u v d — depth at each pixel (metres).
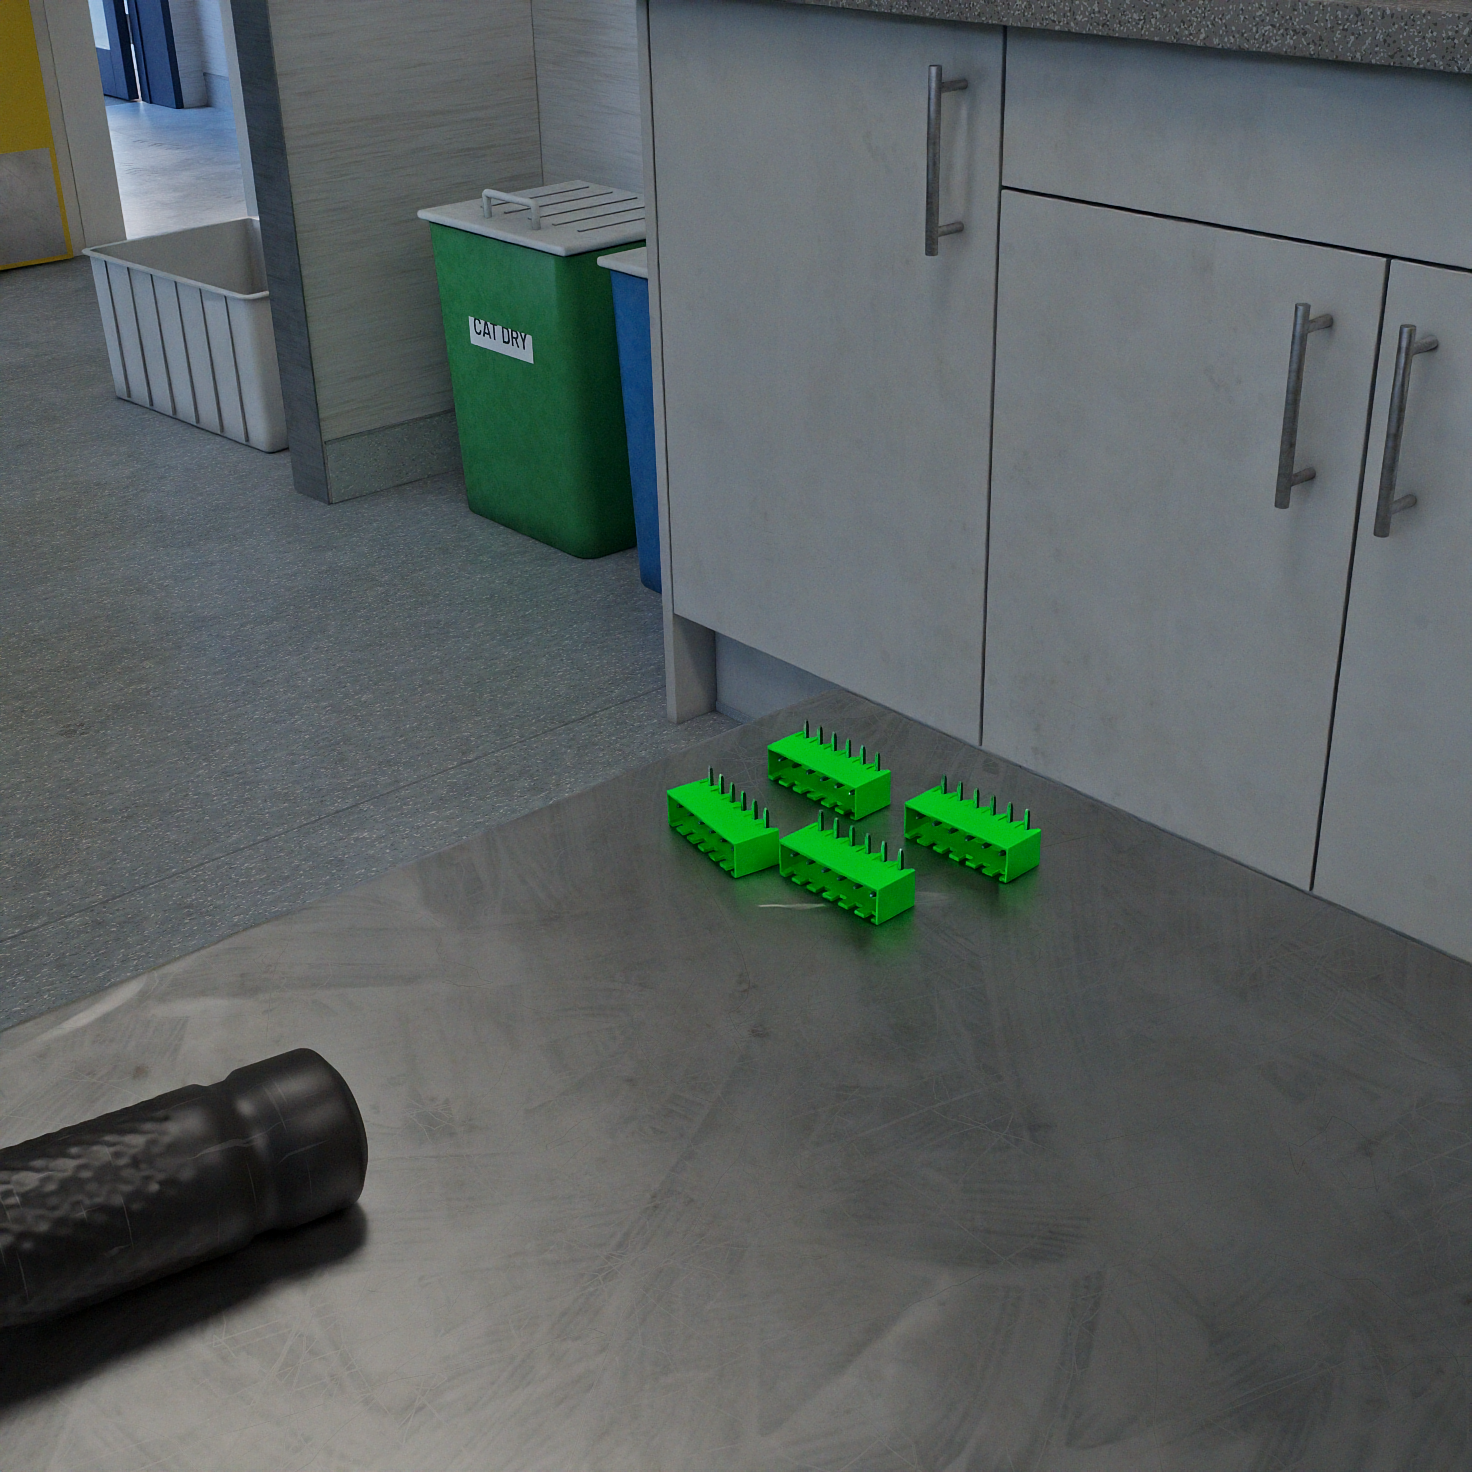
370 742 2.463
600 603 2.839
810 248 2.029
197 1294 0.345
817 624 2.210
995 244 1.840
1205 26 1.554
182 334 3.532
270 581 2.947
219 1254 0.343
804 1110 0.386
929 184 1.819
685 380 2.252
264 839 2.251
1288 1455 0.306
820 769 0.492
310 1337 0.334
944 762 0.514
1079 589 1.896
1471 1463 0.304
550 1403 0.320
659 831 0.486
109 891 2.157
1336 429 1.625
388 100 3.075
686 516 2.331
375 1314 0.339
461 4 3.104
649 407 2.723
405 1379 0.325
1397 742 1.676
